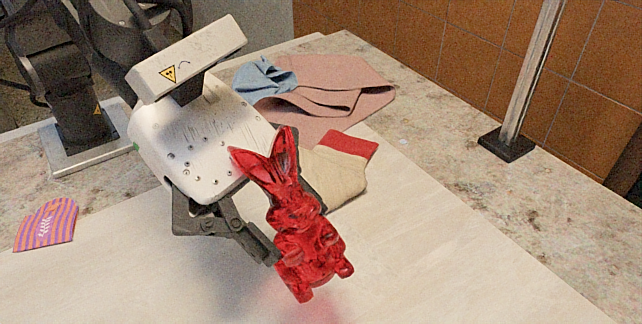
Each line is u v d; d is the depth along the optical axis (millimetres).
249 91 785
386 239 553
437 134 705
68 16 380
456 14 958
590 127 811
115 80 377
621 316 475
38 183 639
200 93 372
